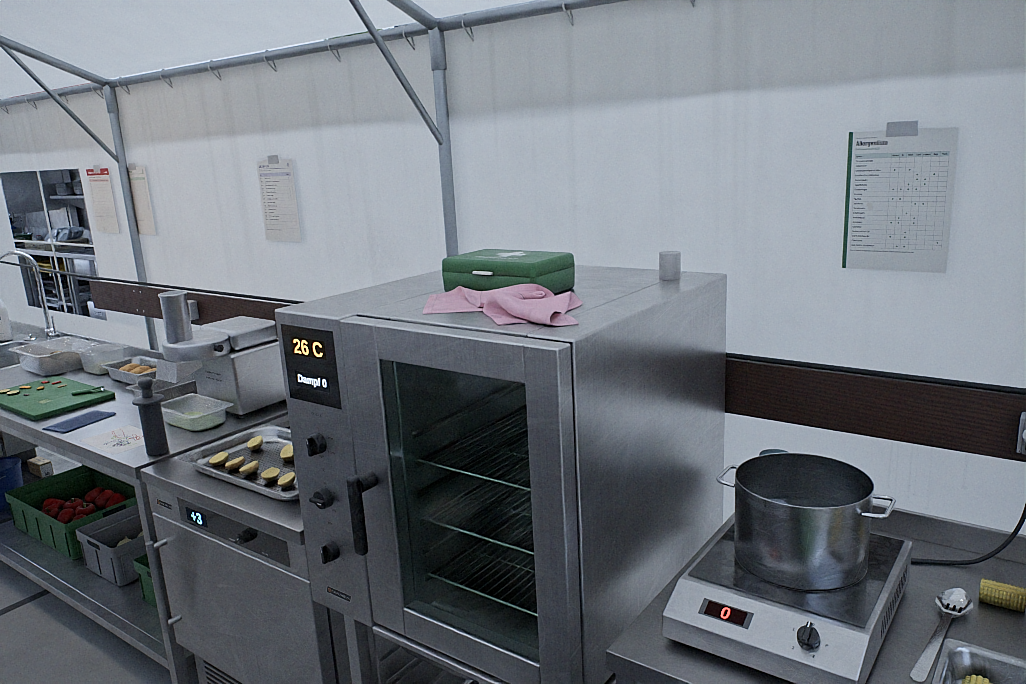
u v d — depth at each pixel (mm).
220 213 3132
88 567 3125
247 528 2032
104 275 3825
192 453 2304
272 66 2730
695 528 1829
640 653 1366
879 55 1617
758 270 1884
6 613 3209
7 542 3398
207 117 3027
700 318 1719
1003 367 1623
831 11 1648
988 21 1492
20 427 2794
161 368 2598
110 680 2758
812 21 1675
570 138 2093
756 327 1921
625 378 1460
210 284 3291
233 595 2164
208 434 2568
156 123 3243
